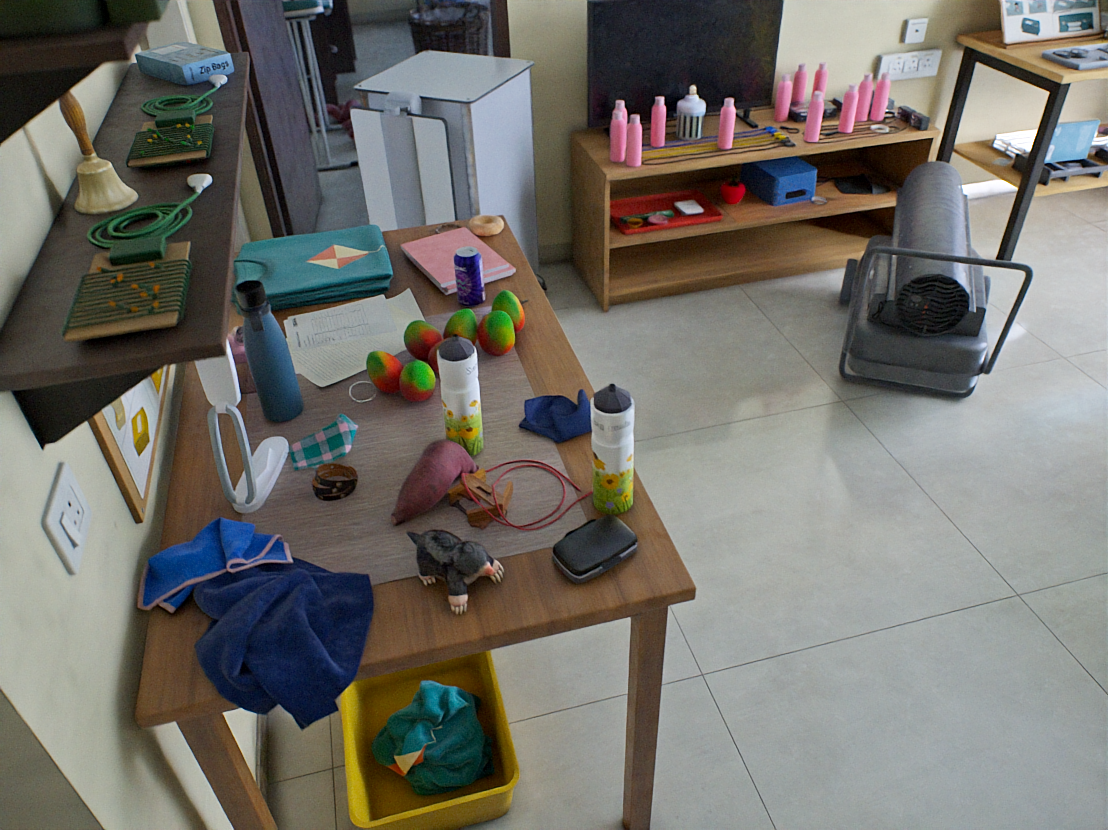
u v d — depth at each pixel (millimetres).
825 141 3051
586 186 3135
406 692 1922
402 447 1442
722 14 2968
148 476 1318
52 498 962
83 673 970
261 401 1487
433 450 1310
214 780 1206
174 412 1591
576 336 3091
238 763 1221
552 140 3240
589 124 3083
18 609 845
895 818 1664
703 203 3303
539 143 3234
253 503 1323
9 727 815
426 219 2731
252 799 1262
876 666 1940
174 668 1101
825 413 2685
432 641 1122
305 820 1699
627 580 1195
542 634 1154
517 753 1799
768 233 3529
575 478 1368
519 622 1142
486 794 1584
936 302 2436
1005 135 3600
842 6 3218
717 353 2974
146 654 1120
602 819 1681
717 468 2495
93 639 1017
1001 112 3683
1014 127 3747
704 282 3303
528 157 2992
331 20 5641
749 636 2018
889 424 2632
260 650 1080
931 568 2166
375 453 1432
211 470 1412
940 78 3508
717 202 3307
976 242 3572
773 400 2748
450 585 1154
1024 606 2062
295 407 1502
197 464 1426
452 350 1298
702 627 2043
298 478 1388
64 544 965
